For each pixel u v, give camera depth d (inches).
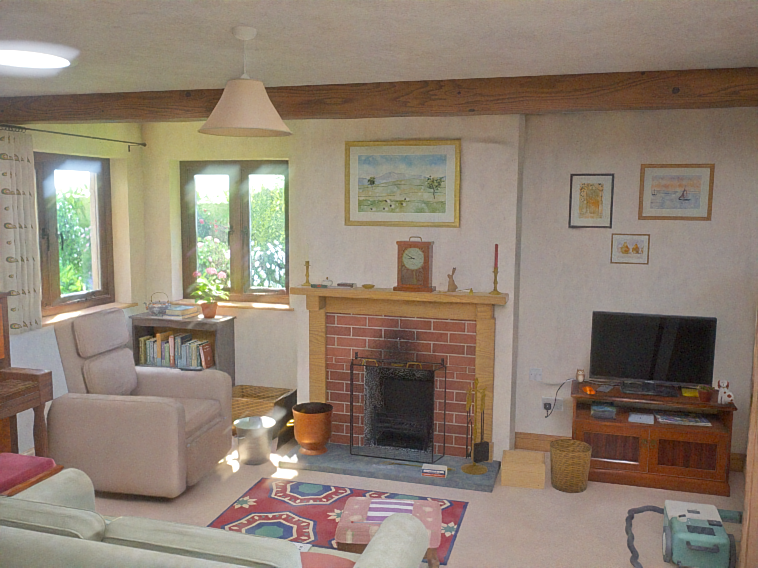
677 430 167.19
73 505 110.79
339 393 192.11
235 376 219.34
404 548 91.53
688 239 178.61
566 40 101.77
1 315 151.50
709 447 165.85
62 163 195.18
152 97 152.54
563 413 192.31
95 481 157.64
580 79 127.84
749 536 105.83
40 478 126.68
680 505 143.30
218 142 212.02
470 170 176.33
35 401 147.61
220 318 210.78
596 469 173.43
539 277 190.02
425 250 175.14
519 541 142.62
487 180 175.43
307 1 83.03
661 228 180.10
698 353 170.48
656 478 169.45
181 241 226.11
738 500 163.32
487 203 176.07
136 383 179.45
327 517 152.11
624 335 174.78
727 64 118.17
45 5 85.72
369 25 94.09
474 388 181.42
